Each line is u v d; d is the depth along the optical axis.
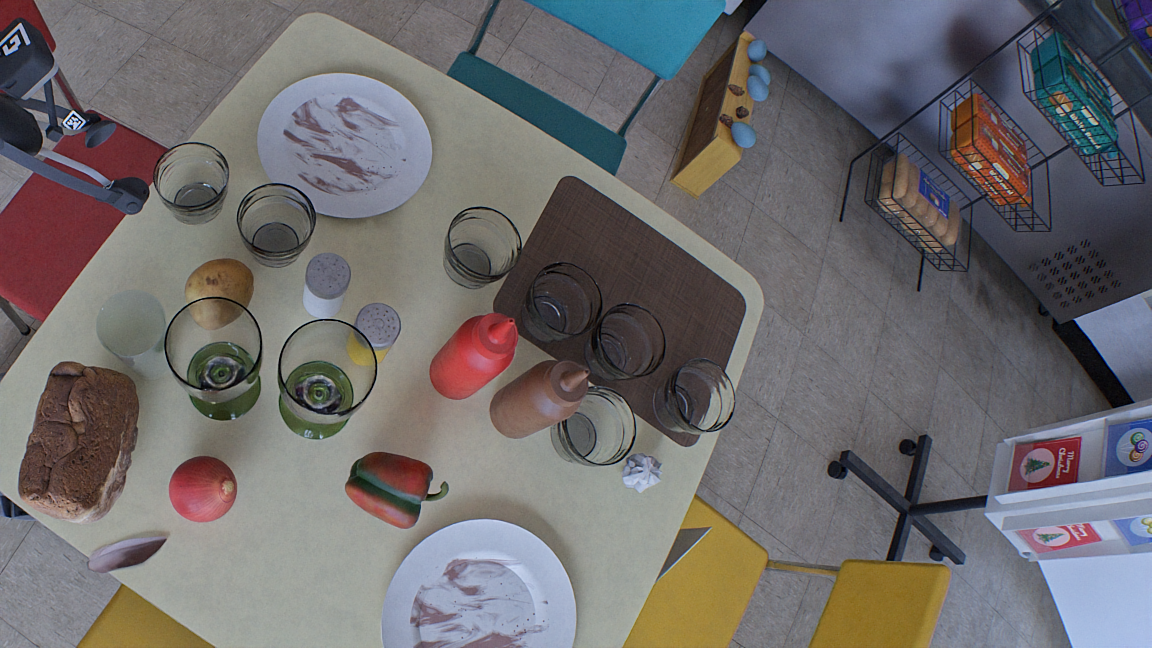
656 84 1.012
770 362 1.542
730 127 1.455
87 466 0.638
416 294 0.773
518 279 0.779
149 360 0.751
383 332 0.675
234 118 0.827
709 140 1.500
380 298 0.772
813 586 1.404
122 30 1.742
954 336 1.580
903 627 0.628
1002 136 1.146
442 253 0.786
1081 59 0.844
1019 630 1.354
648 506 0.719
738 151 1.443
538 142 0.828
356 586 0.697
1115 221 1.122
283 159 0.796
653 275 0.785
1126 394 1.448
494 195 0.807
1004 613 1.369
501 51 1.746
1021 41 1.050
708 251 0.798
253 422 0.736
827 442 1.493
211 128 0.823
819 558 1.421
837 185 1.687
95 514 0.648
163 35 1.737
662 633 0.935
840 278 1.609
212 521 0.711
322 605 0.692
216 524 0.710
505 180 0.813
